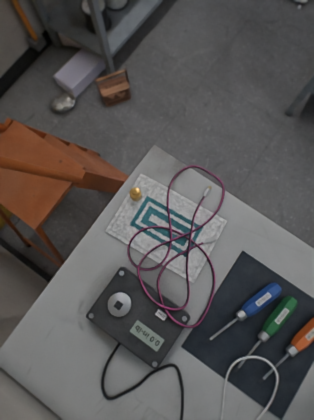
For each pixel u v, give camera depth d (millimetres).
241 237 676
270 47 1847
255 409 597
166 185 705
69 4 1690
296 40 1859
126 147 1699
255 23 1890
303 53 1836
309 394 602
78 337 631
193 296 648
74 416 596
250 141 1702
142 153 1690
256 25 1886
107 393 606
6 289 1027
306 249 669
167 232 676
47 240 907
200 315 639
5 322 815
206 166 1669
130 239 669
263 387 603
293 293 645
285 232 678
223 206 693
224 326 631
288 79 1794
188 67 1817
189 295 631
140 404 601
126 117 1742
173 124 1729
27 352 624
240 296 644
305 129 1717
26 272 1353
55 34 1770
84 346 627
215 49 1846
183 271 656
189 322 636
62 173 723
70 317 640
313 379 608
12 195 826
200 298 647
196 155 1684
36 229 812
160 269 662
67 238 1584
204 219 682
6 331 776
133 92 1780
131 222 682
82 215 1611
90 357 622
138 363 618
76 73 1713
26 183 834
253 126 1723
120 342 582
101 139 1711
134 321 590
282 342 622
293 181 1646
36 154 855
